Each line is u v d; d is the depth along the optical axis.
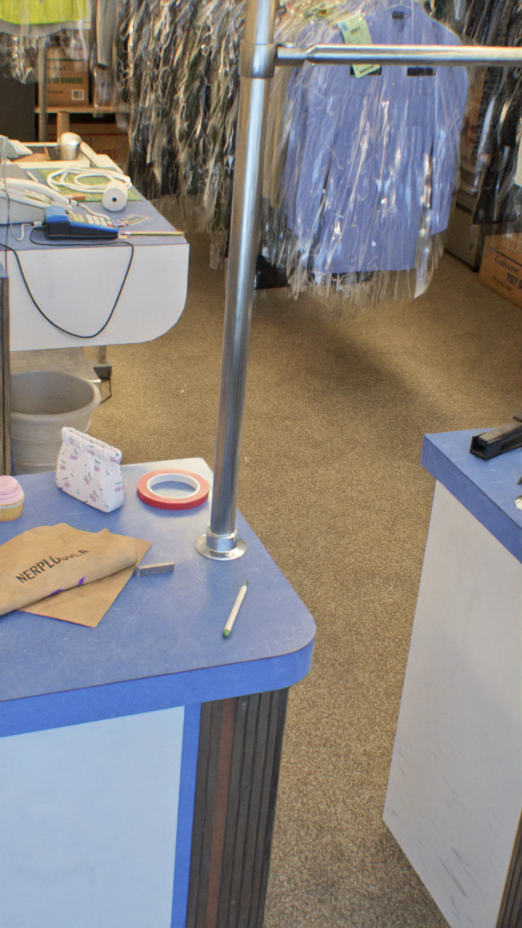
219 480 1.863
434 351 5.204
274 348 5.093
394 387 4.842
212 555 1.902
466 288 5.941
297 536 3.793
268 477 4.111
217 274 5.833
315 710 3.067
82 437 2.010
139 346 4.998
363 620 3.426
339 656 3.271
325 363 4.997
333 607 3.470
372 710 3.085
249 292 1.734
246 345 1.771
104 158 4.389
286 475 4.134
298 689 3.135
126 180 3.914
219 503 1.879
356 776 2.869
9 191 3.407
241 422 1.828
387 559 3.718
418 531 3.878
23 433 3.828
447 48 1.688
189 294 5.568
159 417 4.442
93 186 3.798
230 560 1.902
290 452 4.283
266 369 4.897
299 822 2.724
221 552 1.909
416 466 4.267
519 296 5.737
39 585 1.755
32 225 3.387
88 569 1.796
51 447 3.860
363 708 3.089
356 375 4.916
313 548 3.739
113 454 1.960
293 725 3.011
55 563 1.783
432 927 2.496
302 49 1.608
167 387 4.673
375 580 3.610
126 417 4.421
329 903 2.529
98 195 3.760
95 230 3.384
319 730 3.002
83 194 3.715
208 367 4.869
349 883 2.581
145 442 4.262
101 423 4.363
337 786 2.835
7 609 1.724
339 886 2.571
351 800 2.798
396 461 4.288
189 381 4.737
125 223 3.528
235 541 1.917
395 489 4.108
